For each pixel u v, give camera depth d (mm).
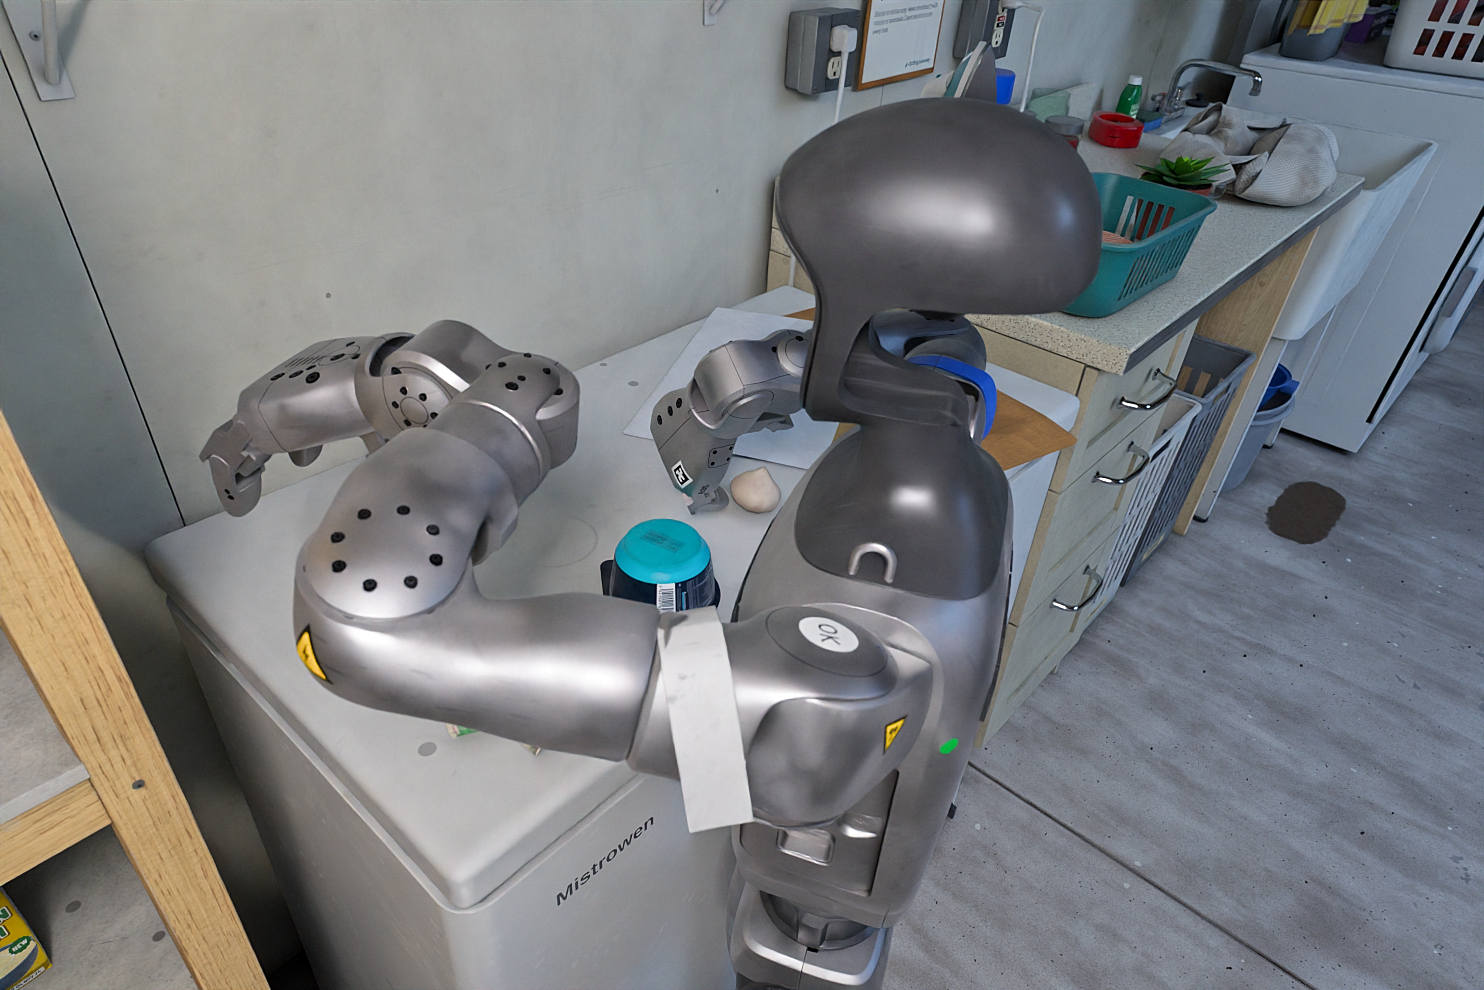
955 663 428
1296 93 2484
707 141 1329
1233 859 1638
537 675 359
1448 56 2336
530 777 674
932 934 1495
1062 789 1737
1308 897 1589
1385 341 2576
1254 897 1582
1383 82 2361
